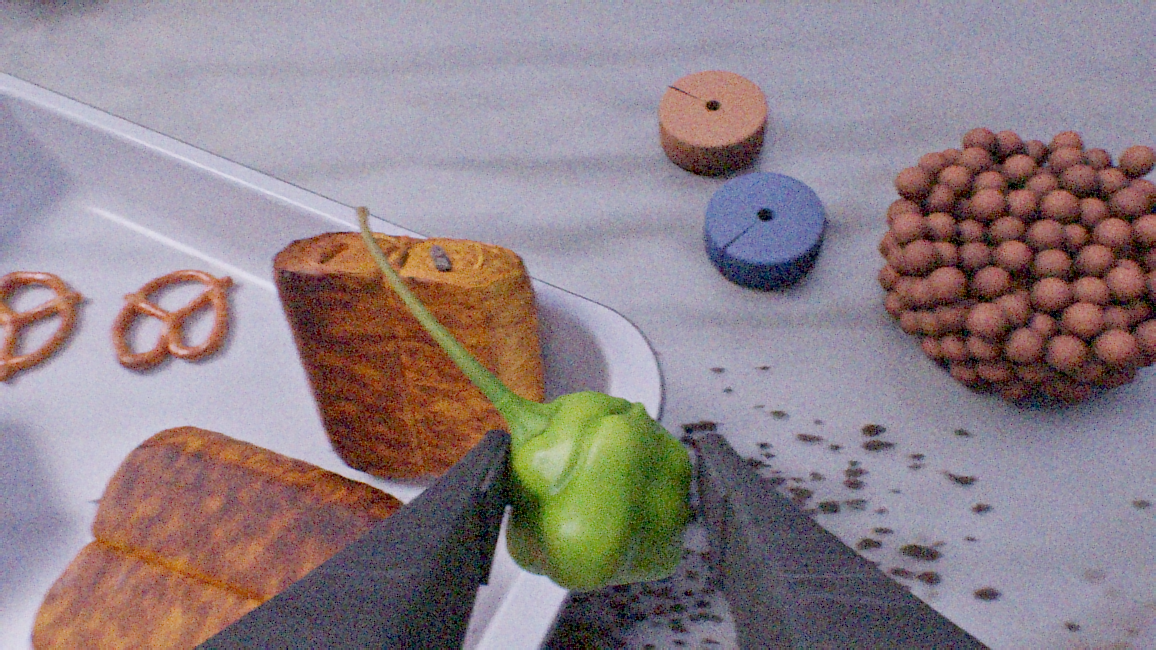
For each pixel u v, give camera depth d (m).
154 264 0.364
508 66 0.413
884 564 0.271
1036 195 0.296
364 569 0.090
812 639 0.077
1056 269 0.275
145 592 0.241
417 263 0.238
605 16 0.426
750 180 0.335
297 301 0.249
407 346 0.253
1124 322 0.271
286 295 0.249
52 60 0.446
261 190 0.313
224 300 0.344
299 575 0.242
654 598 0.271
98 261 0.368
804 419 0.300
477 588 0.117
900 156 0.360
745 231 0.323
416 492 0.297
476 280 0.234
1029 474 0.282
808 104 0.381
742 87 0.363
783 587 0.088
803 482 0.288
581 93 0.398
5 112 0.367
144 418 0.323
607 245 0.349
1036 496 0.278
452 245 0.245
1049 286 0.271
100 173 0.369
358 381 0.266
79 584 0.242
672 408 0.307
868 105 0.377
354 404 0.273
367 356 0.258
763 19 0.414
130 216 0.378
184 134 0.407
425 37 0.430
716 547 0.123
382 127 0.398
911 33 0.399
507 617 0.222
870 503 0.282
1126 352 0.258
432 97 0.406
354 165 0.386
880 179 0.354
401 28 0.435
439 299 0.237
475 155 0.383
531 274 0.344
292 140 0.398
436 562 0.094
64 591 0.241
